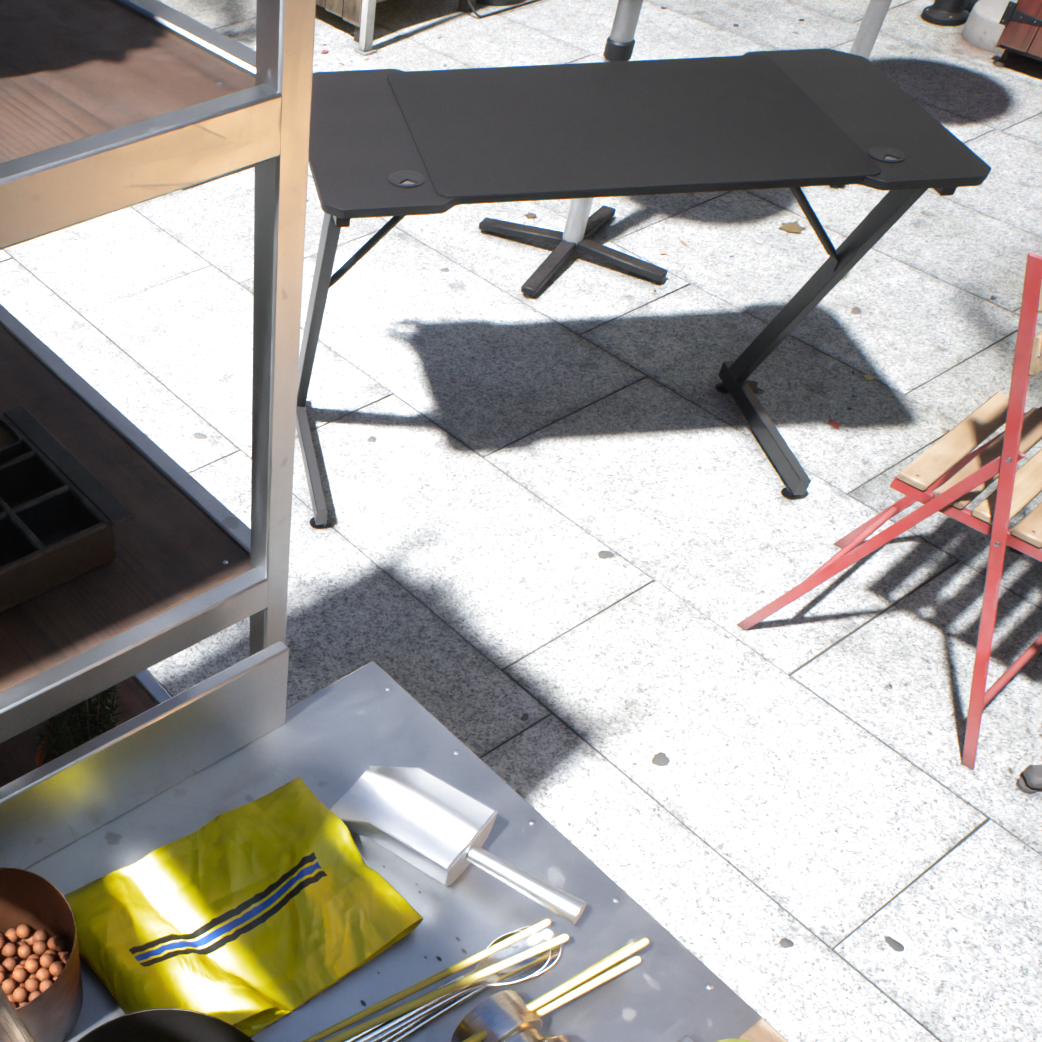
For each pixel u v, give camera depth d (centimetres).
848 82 215.2
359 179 192.7
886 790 200.5
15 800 83.4
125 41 69.9
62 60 68.1
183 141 61.9
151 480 102.9
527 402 276.8
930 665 219.4
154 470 103.9
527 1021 75.1
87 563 94.1
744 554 240.5
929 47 414.6
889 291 307.1
